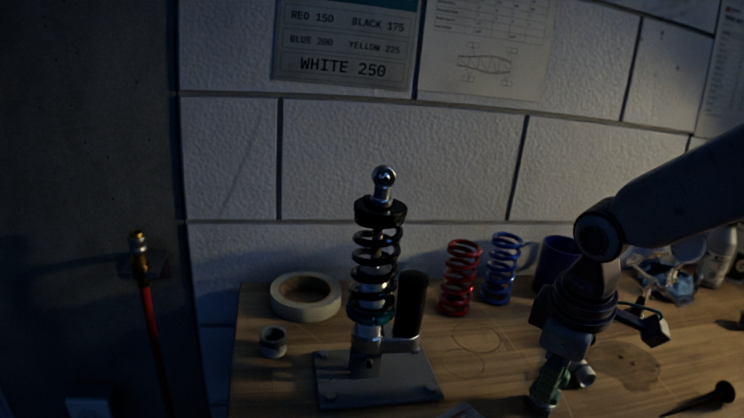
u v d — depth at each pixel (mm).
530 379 568
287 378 534
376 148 694
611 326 695
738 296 819
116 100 587
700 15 703
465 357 602
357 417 488
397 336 516
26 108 558
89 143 602
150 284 716
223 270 727
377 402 504
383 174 436
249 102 625
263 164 668
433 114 689
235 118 631
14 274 654
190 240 693
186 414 848
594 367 596
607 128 763
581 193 809
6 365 719
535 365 595
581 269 387
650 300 782
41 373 742
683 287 768
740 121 822
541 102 716
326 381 526
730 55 749
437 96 678
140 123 608
